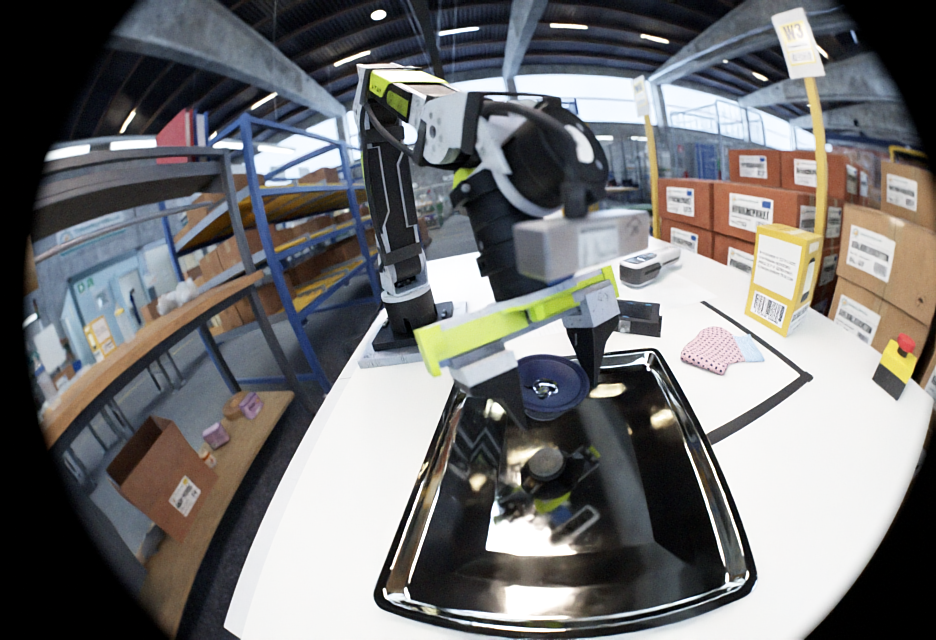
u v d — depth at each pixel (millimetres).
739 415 209
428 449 256
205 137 651
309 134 1514
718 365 273
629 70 10347
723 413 221
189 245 1200
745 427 192
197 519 428
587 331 225
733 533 100
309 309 1483
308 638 67
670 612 69
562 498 195
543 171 137
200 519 434
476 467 246
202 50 2105
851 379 140
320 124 10923
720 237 817
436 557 159
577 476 213
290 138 10957
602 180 147
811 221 435
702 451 181
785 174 707
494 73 10572
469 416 317
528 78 10814
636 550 132
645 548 130
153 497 287
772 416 184
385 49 7445
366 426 318
